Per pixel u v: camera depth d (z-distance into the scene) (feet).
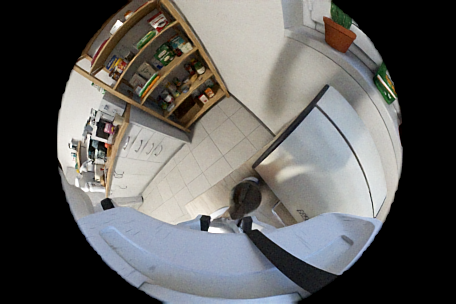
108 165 1.884
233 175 1.102
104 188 2.146
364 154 0.255
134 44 0.976
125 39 0.771
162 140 3.101
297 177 0.519
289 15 0.308
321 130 0.423
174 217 3.821
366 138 0.259
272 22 0.458
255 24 0.602
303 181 0.492
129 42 0.969
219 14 0.674
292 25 0.419
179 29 1.687
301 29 0.392
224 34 1.098
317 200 0.424
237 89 3.041
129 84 1.974
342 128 0.357
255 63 1.293
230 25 0.822
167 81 2.837
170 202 4.073
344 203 0.285
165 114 3.170
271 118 2.504
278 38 0.605
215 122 4.228
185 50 1.921
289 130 0.511
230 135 3.884
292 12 0.269
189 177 4.028
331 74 0.455
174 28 1.499
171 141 3.444
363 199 0.187
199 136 4.322
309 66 0.610
